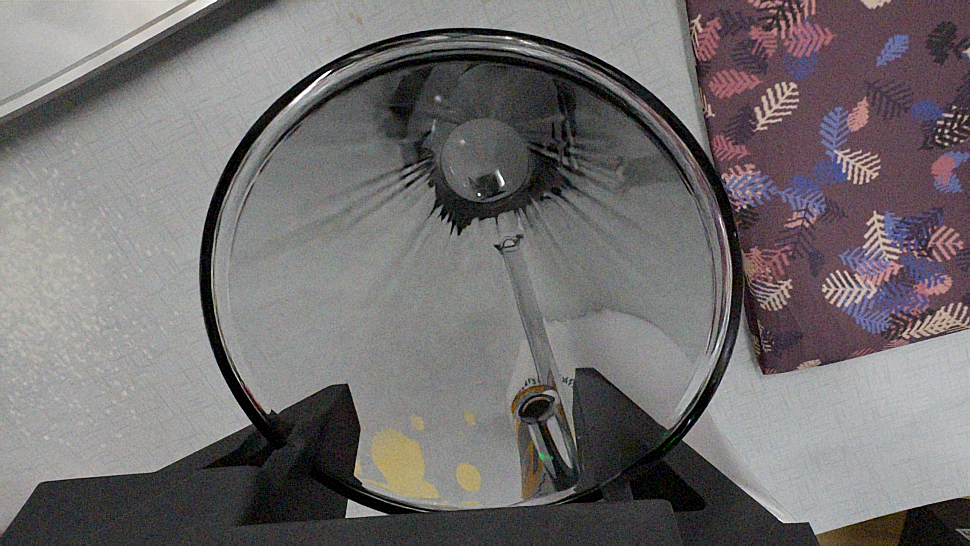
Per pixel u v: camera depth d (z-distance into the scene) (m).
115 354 0.289
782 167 0.245
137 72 0.243
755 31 0.224
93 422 0.303
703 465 0.110
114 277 0.275
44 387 0.296
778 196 0.247
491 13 0.232
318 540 0.077
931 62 0.231
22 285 0.277
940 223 0.252
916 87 0.234
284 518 0.094
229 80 0.243
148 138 0.252
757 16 0.222
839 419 0.294
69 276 0.275
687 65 0.238
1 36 0.237
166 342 0.286
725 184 0.250
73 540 0.080
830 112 0.238
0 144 0.254
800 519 0.317
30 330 0.285
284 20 0.235
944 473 0.304
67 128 0.251
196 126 0.250
